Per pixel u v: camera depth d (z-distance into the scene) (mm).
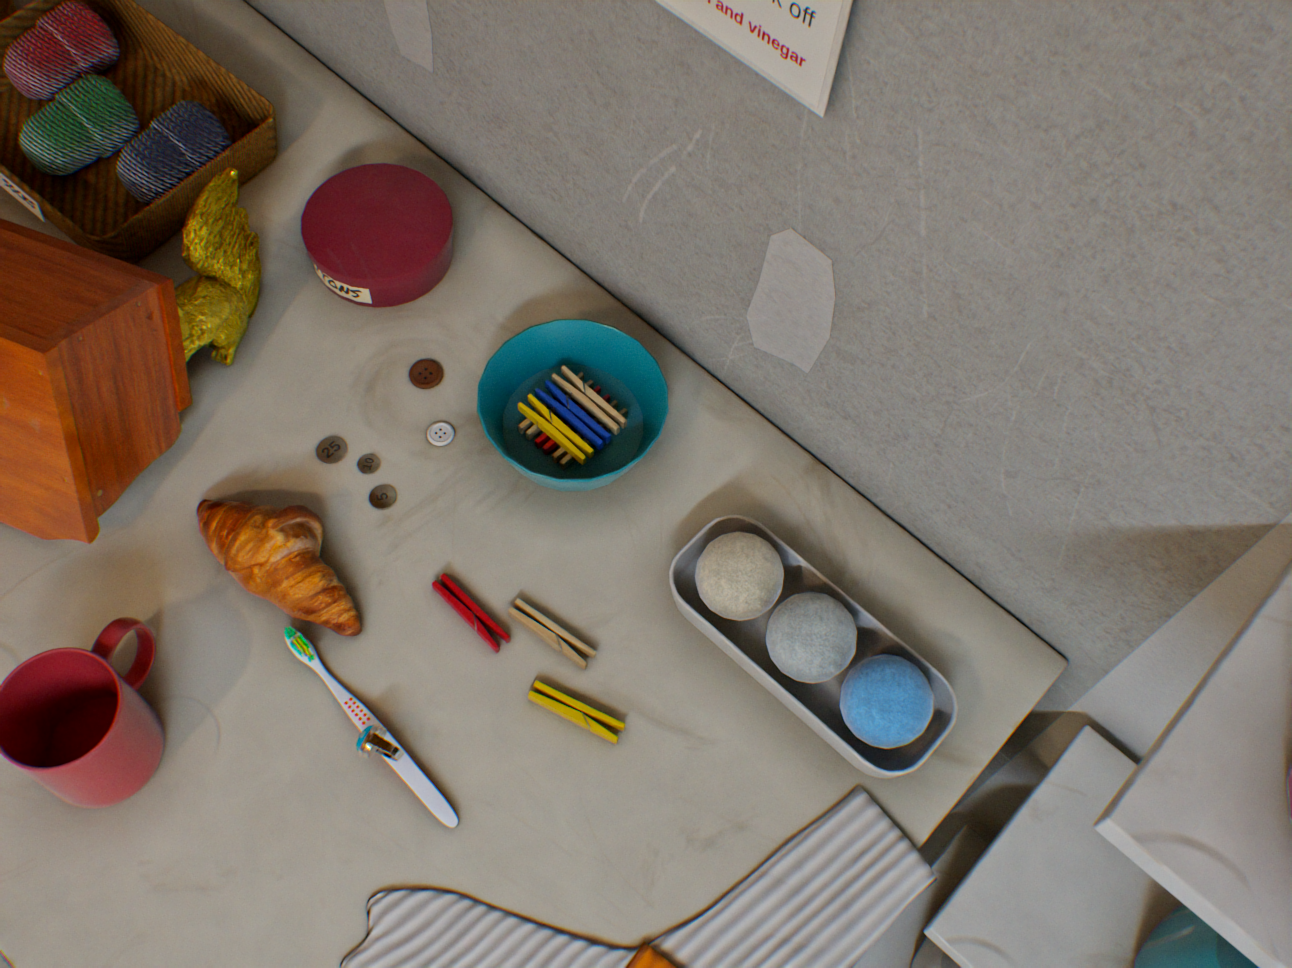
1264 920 587
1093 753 972
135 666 901
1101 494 811
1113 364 727
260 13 1241
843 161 776
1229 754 624
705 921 855
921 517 985
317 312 1073
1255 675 645
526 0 904
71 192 1111
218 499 986
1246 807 612
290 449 1010
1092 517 833
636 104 892
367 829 875
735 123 827
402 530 983
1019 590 954
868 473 998
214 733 900
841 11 682
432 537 981
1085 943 905
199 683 916
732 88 806
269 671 923
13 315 857
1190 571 799
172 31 1141
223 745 896
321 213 1070
